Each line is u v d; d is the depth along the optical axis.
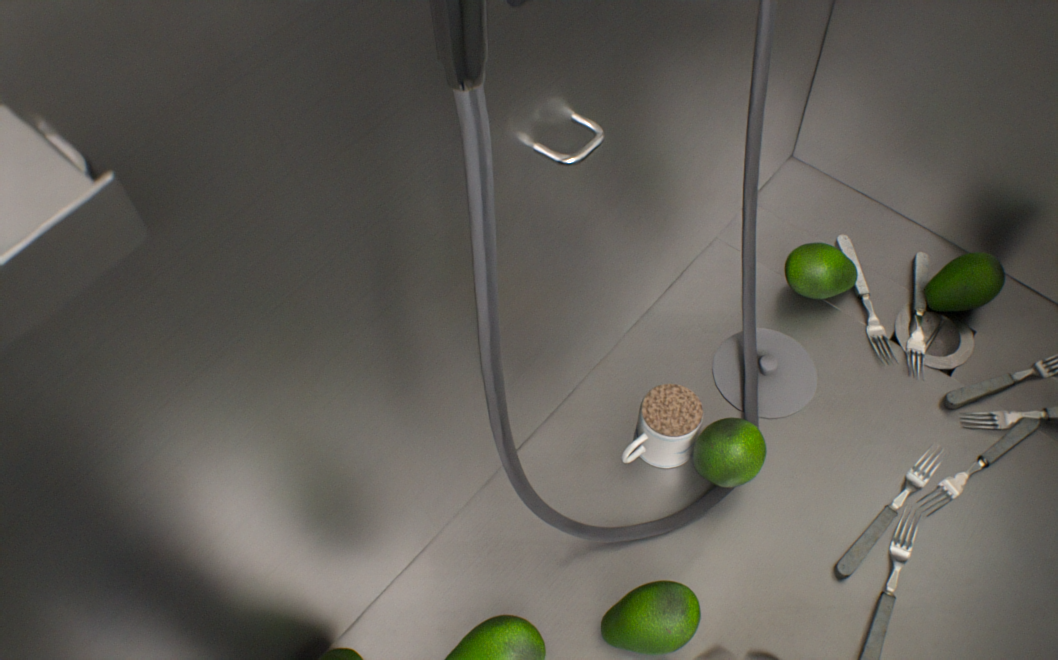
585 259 0.715
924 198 0.967
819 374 0.886
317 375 0.490
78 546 0.396
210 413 0.428
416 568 0.781
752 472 0.750
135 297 0.344
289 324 0.442
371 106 0.398
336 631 0.731
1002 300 0.935
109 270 0.325
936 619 0.735
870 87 0.911
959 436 0.839
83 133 0.280
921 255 0.958
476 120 0.382
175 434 0.414
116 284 0.332
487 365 0.543
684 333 0.920
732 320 0.928
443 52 0.344
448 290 0.559
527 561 0.783
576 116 0.558
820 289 0.895
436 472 0.713
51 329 0.315
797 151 1.056
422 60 0.408
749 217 0.777
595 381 0.889
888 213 1.012
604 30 0.529
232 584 0.540
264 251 0.395
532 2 0.451
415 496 0.706
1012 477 0.811
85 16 0.255
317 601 0.664
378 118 0.407
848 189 1.036
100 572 0.421
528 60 0.481
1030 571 0.755
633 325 0.927
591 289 0.764
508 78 0.476
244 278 0.394
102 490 0.390
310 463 0.538
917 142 0.918
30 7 0.238
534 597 0.763
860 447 0.837
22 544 0.362
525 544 0.792
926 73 0.848
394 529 0.709
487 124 0.390
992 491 0.804
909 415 0.855
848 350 0.902
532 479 0.829
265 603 0.593
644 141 0.676
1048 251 0.890
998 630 0.726
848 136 0.982
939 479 0.814
